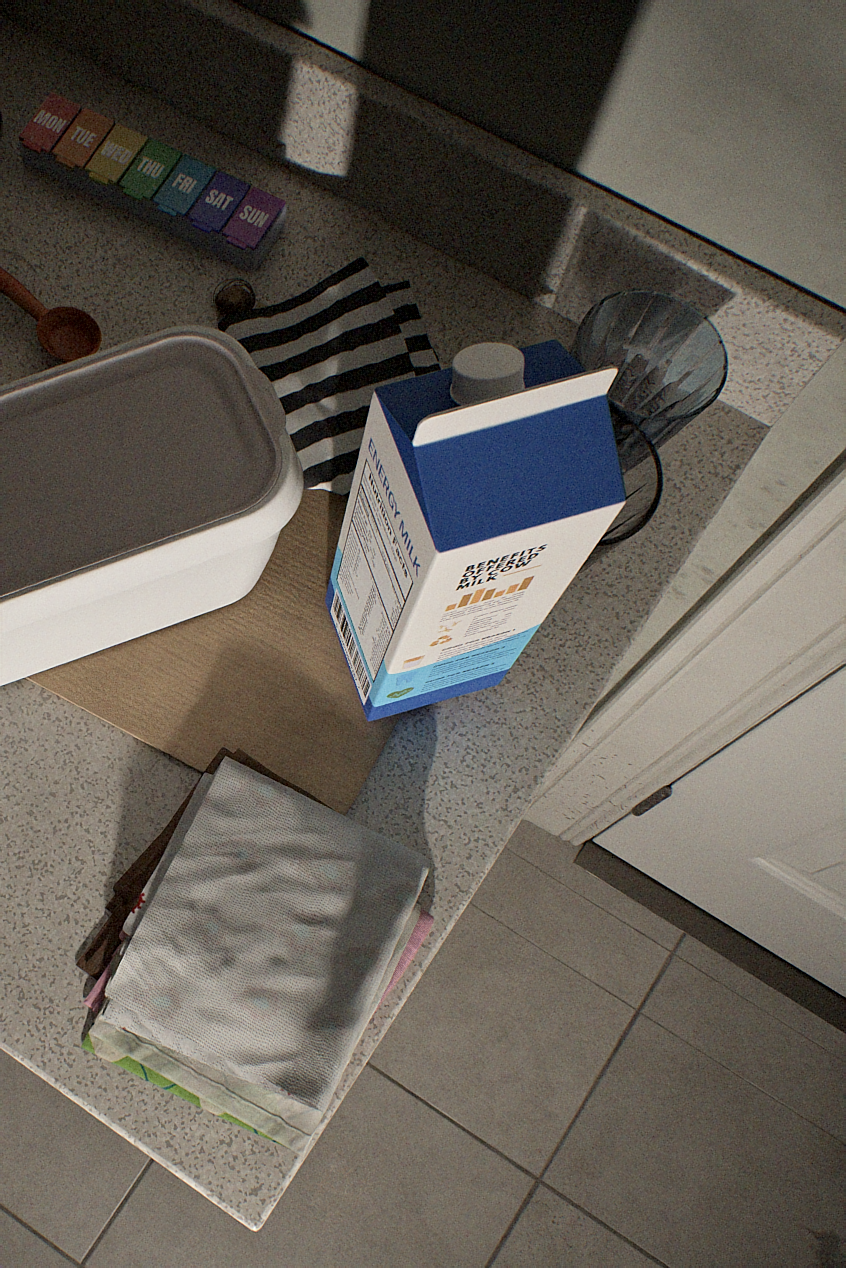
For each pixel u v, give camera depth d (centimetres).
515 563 52.6
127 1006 66.5
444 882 68.8
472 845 69.3
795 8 55.9
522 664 72.2
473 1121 151.0
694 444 75.7
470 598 55.3
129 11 78.6
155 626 71.8
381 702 67.6
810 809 117.3
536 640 72.5
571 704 71.4
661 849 147.0
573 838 158.7
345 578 66.0
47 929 68.8
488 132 71.8
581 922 157.2
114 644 72.3
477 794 70.1
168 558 61.5
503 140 71.6
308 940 66.4
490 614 58.3
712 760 120.7
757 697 103.7
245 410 63.0
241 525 61.3
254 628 72.8
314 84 74.4
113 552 60.9
